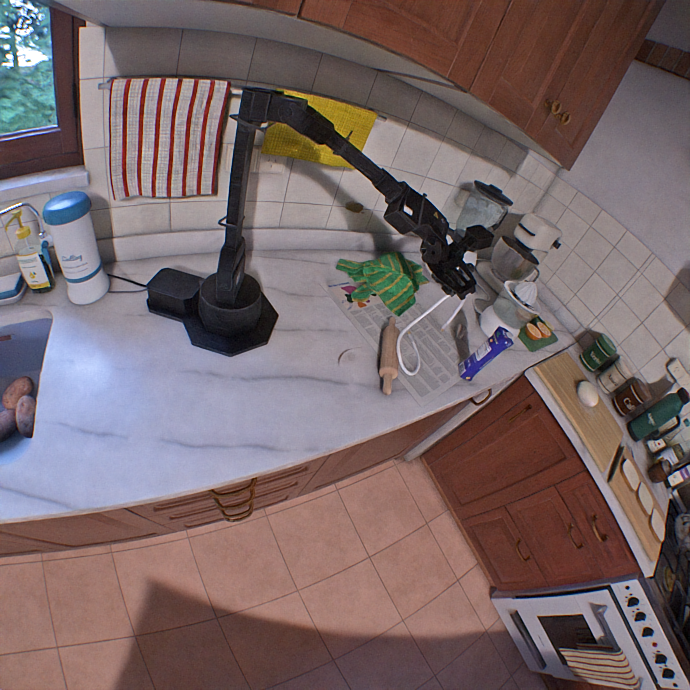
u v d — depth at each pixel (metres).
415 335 0.757
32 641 0.363
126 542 0.809
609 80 0.364
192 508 0.622
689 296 0.650
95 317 0.484
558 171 1.050
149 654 0.546
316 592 0.937
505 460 0.987
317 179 0.712
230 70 0.407
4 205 0.329
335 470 0.936
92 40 0.227
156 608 0.686
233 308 0.515
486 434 1.061
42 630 0.410
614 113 0.709
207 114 0.421
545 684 0.678
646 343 0.844
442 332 0.805
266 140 0.519
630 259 0.856
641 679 0.302
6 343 0.423
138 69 0.318
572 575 0.687
